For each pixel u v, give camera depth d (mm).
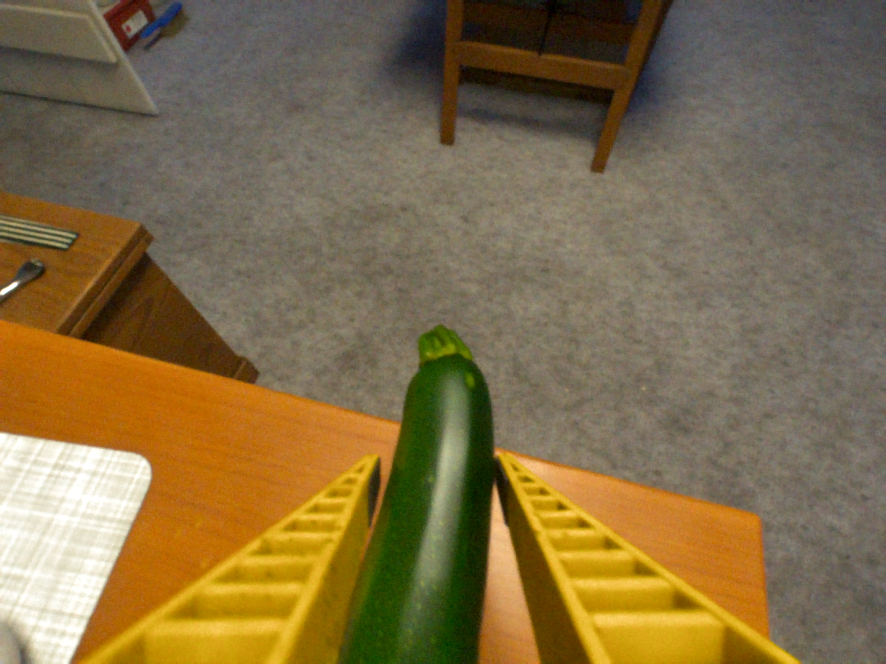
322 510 121
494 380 1107
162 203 1380
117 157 1477
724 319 1202
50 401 285
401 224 1351
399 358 1133
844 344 1169
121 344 694
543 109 1629
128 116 1580
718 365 1135
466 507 142
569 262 1289
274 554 101
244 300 1211
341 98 1645
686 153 1523
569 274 1268
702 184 1451
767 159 1514
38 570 238
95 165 1458
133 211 1363
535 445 1030
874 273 1284
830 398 1095
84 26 1306
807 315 1212
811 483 996
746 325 1194
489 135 1555
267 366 1117
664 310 1213
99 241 642
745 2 2026
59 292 599
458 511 141
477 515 145
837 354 1155
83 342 307
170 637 70
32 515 251
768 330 1187
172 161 1471
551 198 1412
